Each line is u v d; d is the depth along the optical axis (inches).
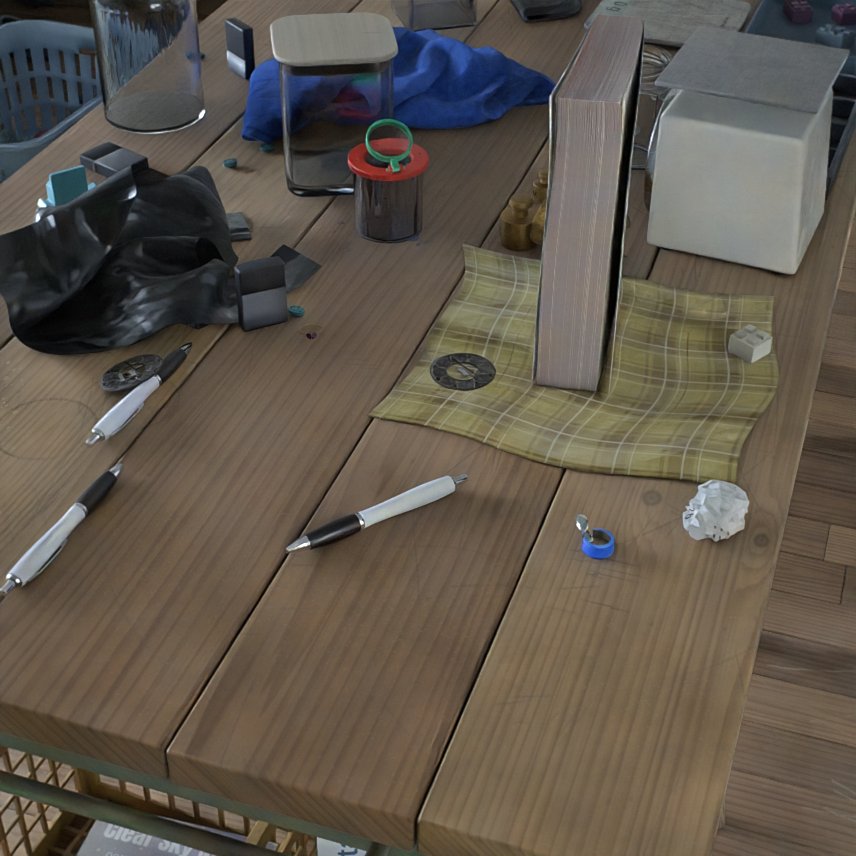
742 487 39.56
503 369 43.86
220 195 52.66
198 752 32.05
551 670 34.09
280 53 49.65
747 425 41.67
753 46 48.35
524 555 37.33
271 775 31.56
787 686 73.30
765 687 73.24
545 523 38.32
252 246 49.75
